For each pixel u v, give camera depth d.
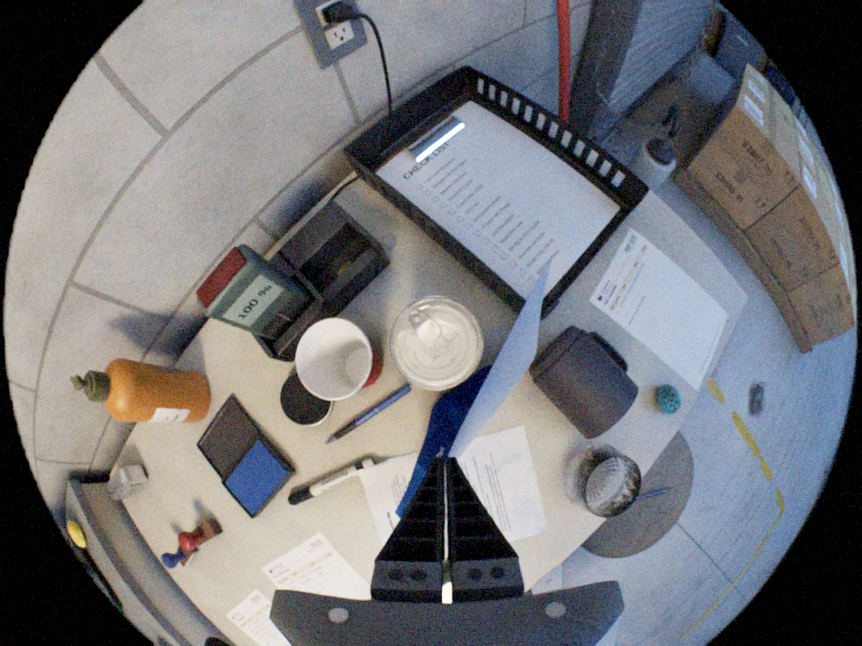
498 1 0.401
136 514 0.411
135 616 0.220
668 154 0.757
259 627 0.355
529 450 0.398
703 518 0.944
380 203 0.487
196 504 0.412
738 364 1.067
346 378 0.430
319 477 0.412
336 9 0.247
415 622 0.066
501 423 0.409
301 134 0.395
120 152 0.206
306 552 0.389
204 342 0.467
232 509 0.408
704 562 0.880
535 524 0.376
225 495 0.414
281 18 0.234
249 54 0.246
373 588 0.081
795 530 0.699
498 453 0.401
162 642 0.207
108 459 0.437
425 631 0.063
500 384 0.278
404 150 0.495
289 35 0.260
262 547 0.393
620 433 0.391
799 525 0.693
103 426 0.391
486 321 0.438
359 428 0.422
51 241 0.174
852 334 0.883
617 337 0.418
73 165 0.156
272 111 0.332
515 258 0.443
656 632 0.808
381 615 0.068
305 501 0.406
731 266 1.157
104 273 0.275
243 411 0.434
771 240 0.937
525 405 0.411
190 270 0.404
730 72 1.430
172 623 0.274
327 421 0.427
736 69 1.326
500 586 0.080
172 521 0.407
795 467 0.875
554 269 0.436
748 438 0.988
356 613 0.068
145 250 0.316
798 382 0.985
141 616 0.225
